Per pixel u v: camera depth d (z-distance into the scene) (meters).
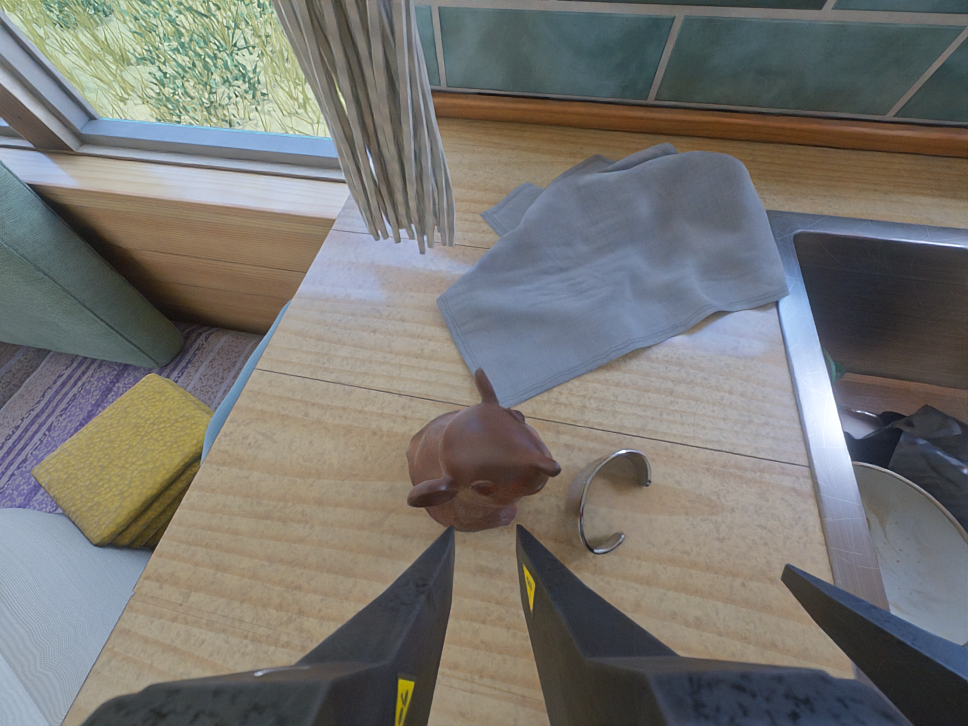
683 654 0.172
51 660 0.341
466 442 0.124
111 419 0.523
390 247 0.304
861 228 0.292
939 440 0.382
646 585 0.186
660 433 0.222
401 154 0.169
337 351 0.258
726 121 0.340
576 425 0.227
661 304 0.265
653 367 0.243
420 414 0.234
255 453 0.225
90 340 0.678
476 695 0.168
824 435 0.216
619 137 0.363
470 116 0.382
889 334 0.377
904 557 0.323
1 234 0.499
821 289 0.343
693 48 0.310
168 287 0.751
